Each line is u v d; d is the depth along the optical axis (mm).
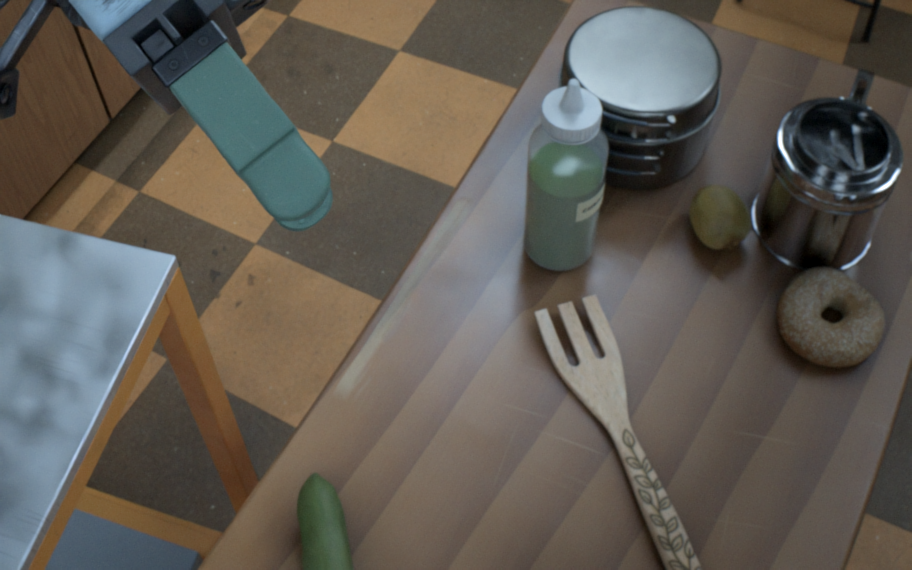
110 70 2255
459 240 904
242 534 775
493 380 809
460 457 774
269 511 782
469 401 803
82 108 2221
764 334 772
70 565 1424
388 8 2489
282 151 411
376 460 789
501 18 2382
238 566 759
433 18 2432
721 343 778
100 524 1456
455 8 2438
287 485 793
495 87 2249
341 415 822
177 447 1863
